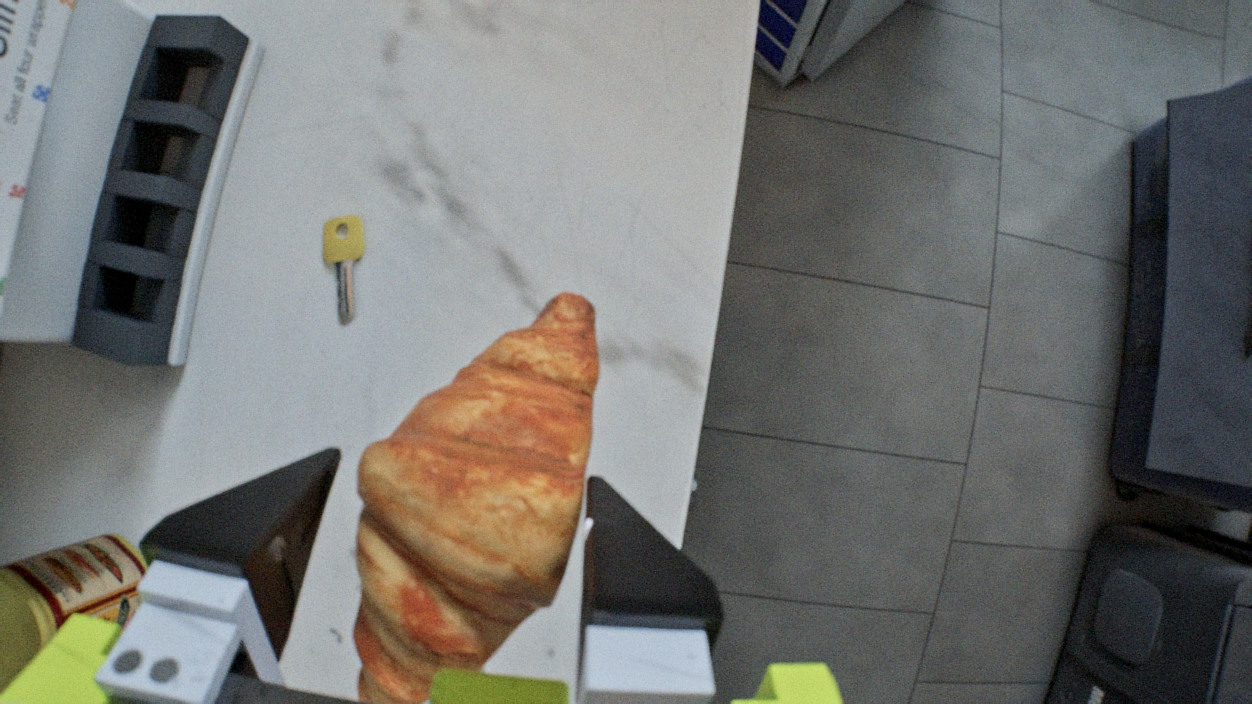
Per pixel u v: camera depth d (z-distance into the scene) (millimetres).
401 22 298
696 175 291
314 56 301
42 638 222
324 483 158
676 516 291
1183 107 897
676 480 291
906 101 1169
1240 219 804
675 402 291
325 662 300
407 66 298
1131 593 945
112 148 263
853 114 1174
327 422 299
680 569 133
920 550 1166
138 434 306
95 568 267
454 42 297
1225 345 815
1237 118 818
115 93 255
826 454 1176
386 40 299
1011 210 1158
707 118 291
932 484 1166
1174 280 907
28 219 225
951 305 1165
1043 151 1154
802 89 1179
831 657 1174
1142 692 856
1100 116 1146
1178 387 884
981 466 1161
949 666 1161
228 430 302
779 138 1181
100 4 231
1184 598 830
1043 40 1152
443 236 297
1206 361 840
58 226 242
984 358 1161
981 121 1161
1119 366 1145
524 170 295
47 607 229
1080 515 1148
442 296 297
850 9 877
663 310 292
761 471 1182
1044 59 1153
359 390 299
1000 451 1159
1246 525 1124
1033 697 1150
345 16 300
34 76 175
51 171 231
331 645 299
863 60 1173
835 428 1175
